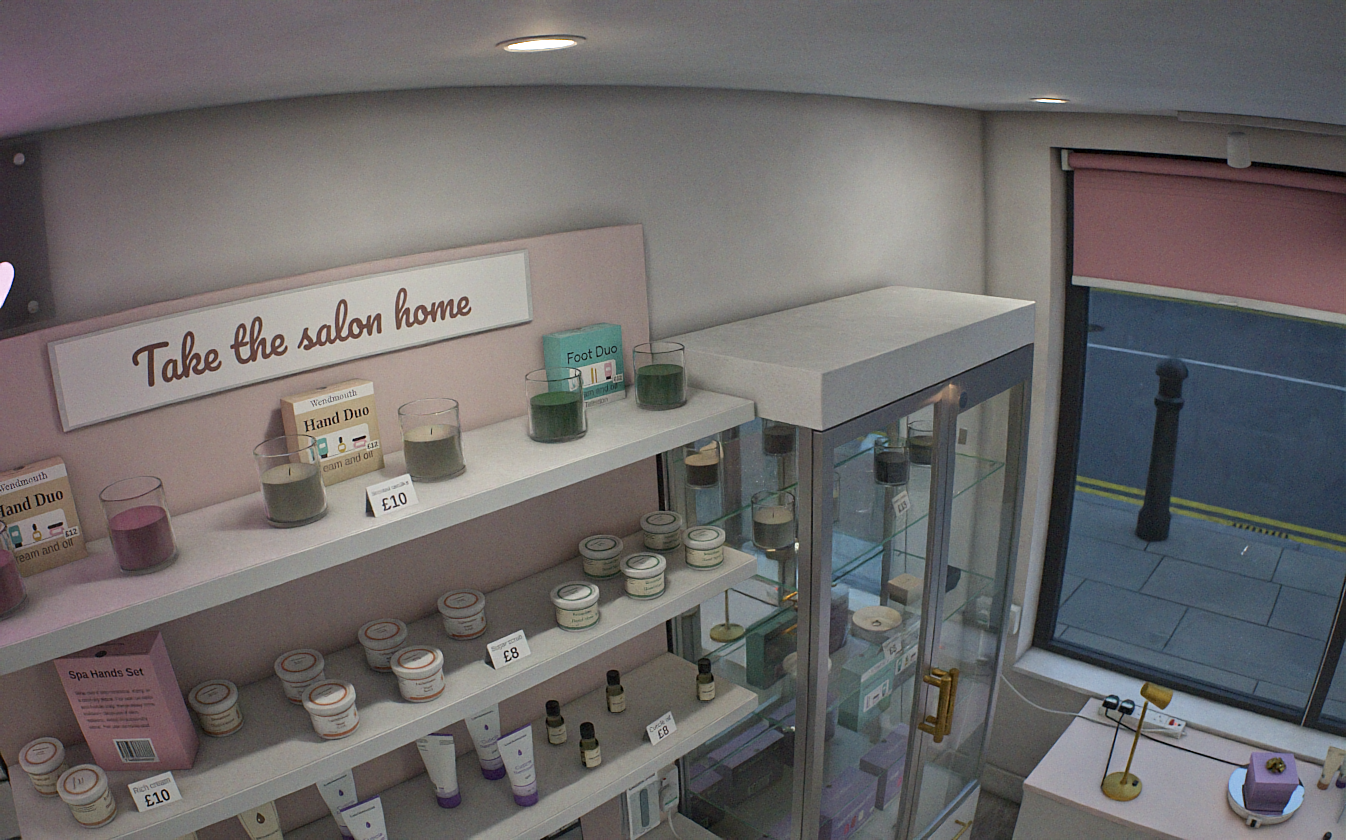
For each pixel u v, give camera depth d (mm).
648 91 1475
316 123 1081
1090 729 2278
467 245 1287
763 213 1733
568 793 1281
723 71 1262
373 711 1045
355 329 1134
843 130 1875
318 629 1166
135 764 872
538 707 1483
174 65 627
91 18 400
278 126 1043
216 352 999
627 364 1498
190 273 998
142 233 941
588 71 1165
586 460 1162
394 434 1212
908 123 2055
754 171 1695
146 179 930
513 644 1173
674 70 1220
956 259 2317
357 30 641
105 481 920
